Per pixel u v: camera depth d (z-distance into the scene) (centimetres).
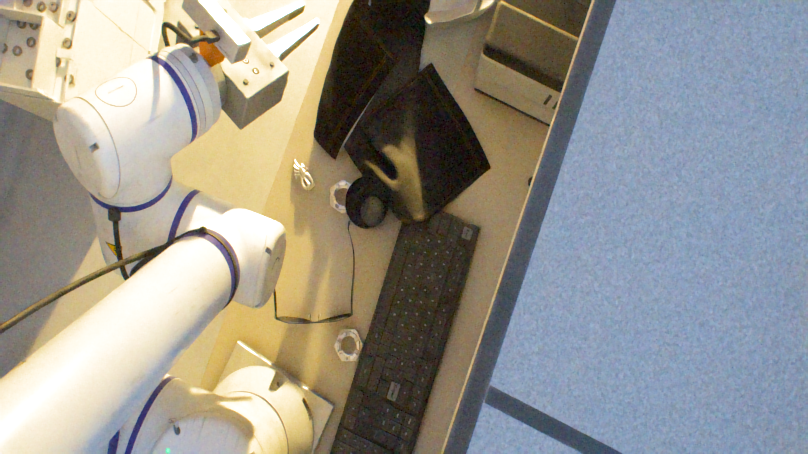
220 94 78.5
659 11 46.2
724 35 46.1
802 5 46.2
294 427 99.8
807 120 45.6
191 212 76.1
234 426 79.3
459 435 44.1
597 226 45.1
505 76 98.7
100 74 159.5
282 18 90.0
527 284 44.9
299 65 188.5
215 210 76.9
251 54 81.4
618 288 44.8
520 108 109.3
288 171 111.6
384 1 112.3
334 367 109.1
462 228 108.5
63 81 147.4
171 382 85.9
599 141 45.6
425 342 107.2
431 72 111.5
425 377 106.2
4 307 183.8
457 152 111.1
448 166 111.1
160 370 56.9
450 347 109.3
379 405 106.7
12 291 184.1
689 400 44.2
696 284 44.8
